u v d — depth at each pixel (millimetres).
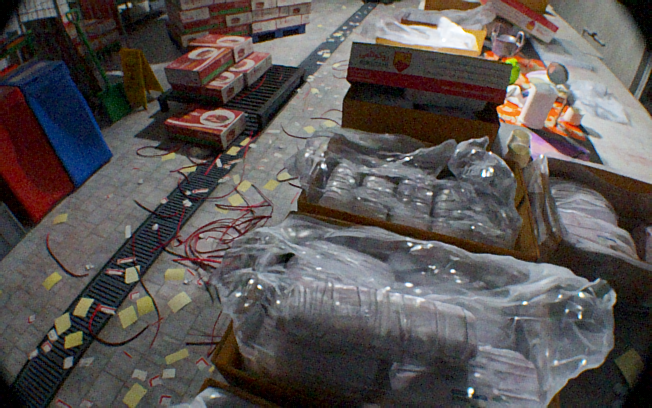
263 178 2428
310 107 3252
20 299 1626
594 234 744
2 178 1916
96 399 1293
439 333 483
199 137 2665
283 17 4726
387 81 1179
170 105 3292
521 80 1795
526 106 1373
